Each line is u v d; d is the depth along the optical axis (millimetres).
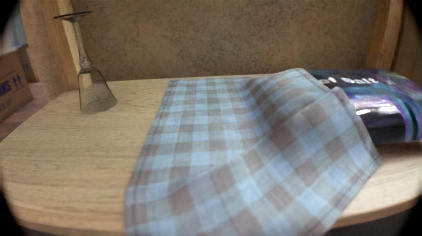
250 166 206
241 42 500
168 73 535
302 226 160
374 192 180
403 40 455
